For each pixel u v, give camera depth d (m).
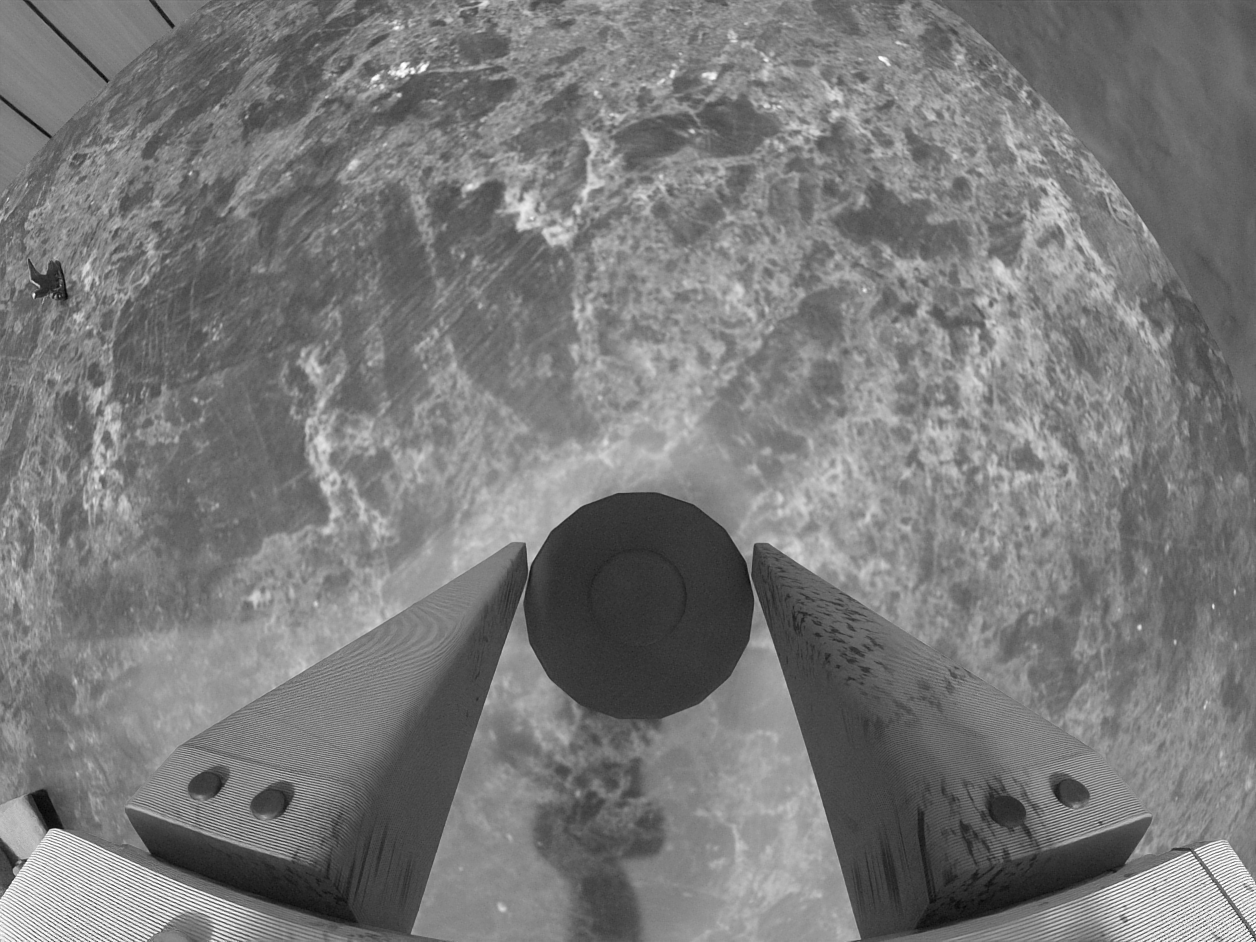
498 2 0.303
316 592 0.252
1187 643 0.237
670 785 0.238
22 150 0.351
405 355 0.267
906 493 0.254
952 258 0.271
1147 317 0.266
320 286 0.274
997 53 0.295
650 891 0.230
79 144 0.306
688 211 0.275
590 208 0.276
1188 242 0.395
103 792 0.236
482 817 0.237
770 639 0.246
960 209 0.275
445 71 0.294
